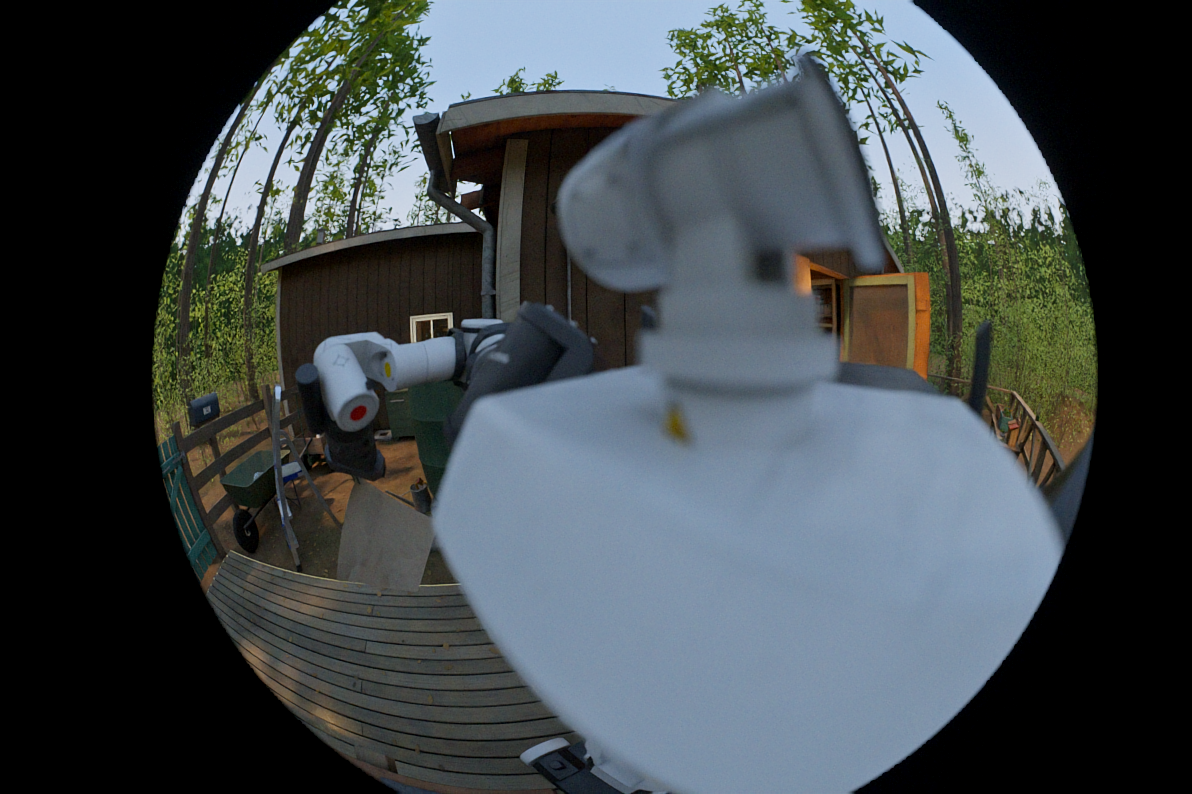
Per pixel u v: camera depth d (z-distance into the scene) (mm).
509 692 675
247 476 881
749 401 68
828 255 2216
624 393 138
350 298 3103
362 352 308
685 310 73
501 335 434
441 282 3737
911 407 86
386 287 3362
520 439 94
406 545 480
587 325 1422
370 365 326
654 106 1041
